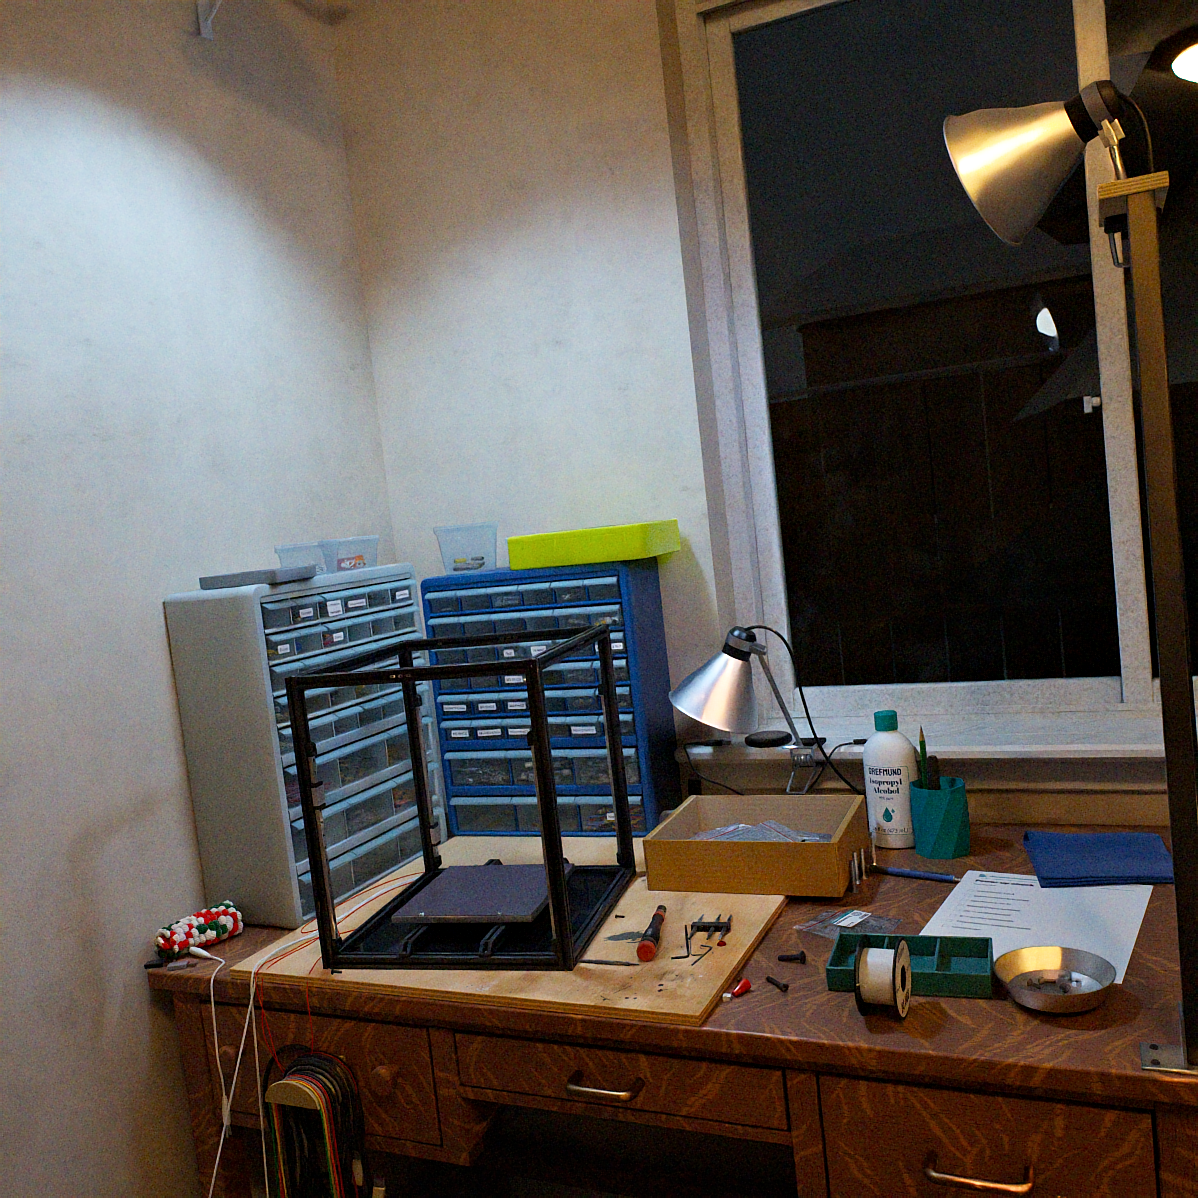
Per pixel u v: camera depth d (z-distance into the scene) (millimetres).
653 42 1694
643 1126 1928
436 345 1916
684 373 1736
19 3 1361
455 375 1908
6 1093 1250
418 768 1564
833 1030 1040
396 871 1644
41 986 1299
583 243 1781
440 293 1901
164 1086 1452
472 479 1918
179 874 1498
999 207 1022
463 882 1424
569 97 1761
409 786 1797
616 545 1626
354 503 1903
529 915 1281
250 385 1688
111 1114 1375
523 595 1713
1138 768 1518
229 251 1666
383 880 1607
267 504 1705
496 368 1873
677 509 1767
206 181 1632
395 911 1443
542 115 1784
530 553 1686
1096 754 1477
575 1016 1132
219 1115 1393
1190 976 903
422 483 1961
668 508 1774
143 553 1479
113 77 1487
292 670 1507
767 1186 1752
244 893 1501
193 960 1389
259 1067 1351
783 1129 1077
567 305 1805
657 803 1696
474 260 1866
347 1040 1287
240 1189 1425
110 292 1458
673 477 1764
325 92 1905
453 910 1323
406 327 1937
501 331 1861
